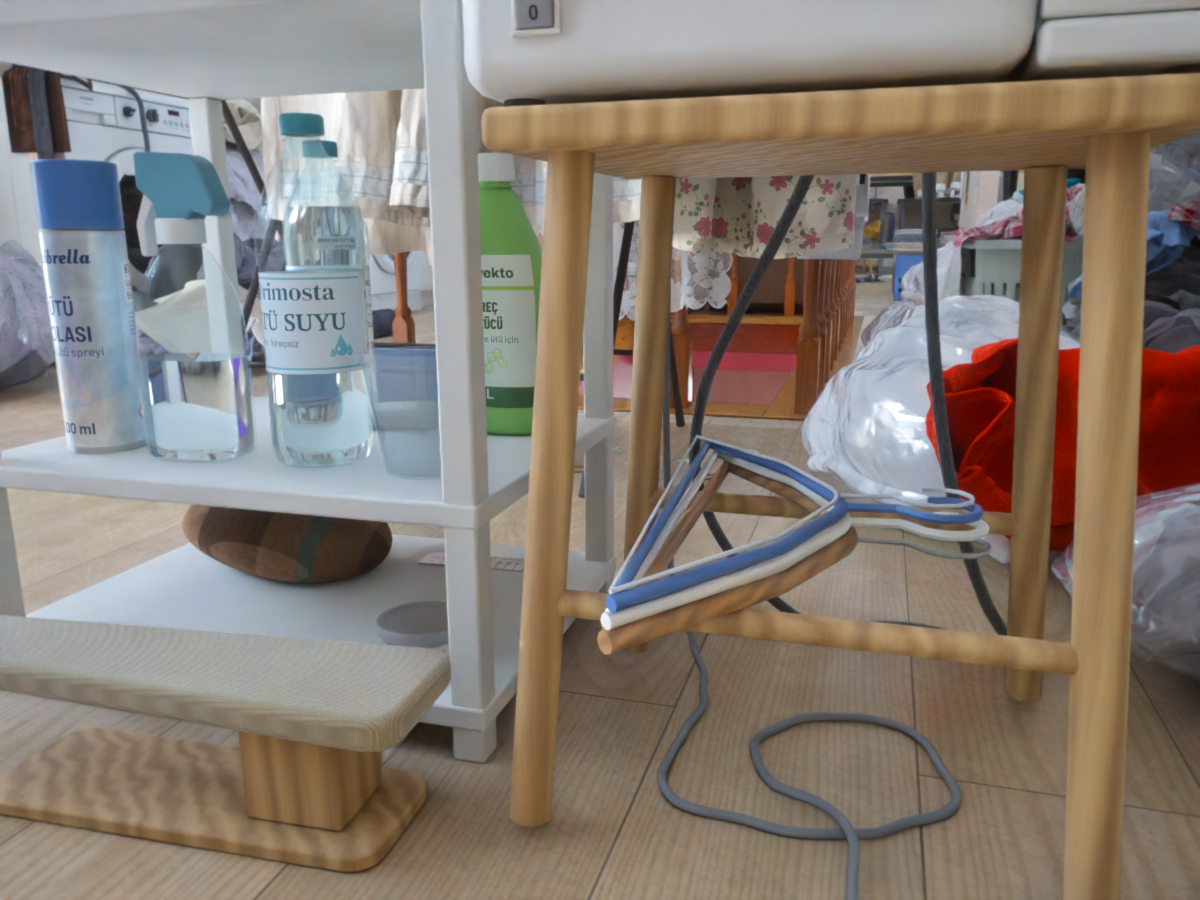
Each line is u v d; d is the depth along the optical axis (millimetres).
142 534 1241
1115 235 450
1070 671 494
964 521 613
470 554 658
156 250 774
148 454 809
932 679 823
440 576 953
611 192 922
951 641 509
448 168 601
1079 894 505
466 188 605
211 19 657
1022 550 725
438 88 592
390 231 1533
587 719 758
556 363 542
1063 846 597
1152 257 1394
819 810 636
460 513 651
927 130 444
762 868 578
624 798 651
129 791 641
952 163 626
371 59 807
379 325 3646
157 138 3051
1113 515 469
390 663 616
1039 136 459
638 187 1264
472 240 618
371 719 546
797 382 2015
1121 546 471
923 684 814
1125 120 419
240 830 598
